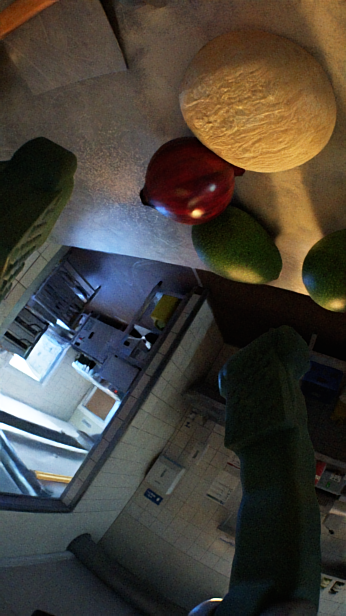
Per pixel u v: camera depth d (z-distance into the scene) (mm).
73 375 7238
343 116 114
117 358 2298
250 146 138
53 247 1086
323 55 85
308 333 1958
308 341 2052
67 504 1627
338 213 183
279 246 260
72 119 242
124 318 4721
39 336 5003
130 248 445
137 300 3539
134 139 235
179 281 2463
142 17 109
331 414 1904
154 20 109
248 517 51
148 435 2168
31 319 4779
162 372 2057
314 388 2070
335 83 97
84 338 5302
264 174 197
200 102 129
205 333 2459
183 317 2220
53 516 1467
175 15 101
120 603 1271
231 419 77
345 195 165
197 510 1999
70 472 3879
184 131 200
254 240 222
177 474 2158
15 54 159
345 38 65
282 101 103
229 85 109
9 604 713
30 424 4145
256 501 53
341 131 125
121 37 131
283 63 86
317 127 109
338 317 1580
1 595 754
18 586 939
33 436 4379
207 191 176
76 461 4611
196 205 184
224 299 2287
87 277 3892
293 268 274
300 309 1777
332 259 168
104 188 335
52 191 54
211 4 84
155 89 171
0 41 147
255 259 227
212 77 110
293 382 81
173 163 170
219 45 94
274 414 64
